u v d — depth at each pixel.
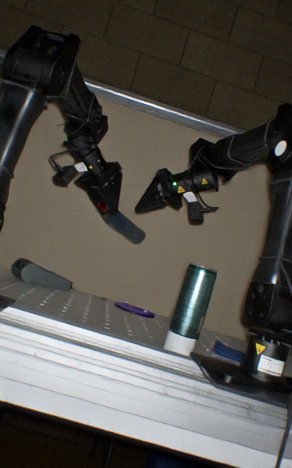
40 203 1.509
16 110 0.708
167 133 1.554
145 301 1.521
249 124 2.574
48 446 2.258
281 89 2.603
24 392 0.596
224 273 1.547
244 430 0.606
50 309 0.990
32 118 0.730
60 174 1.015
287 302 0.705
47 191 1.513
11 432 2.285
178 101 2.535
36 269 1.313
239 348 1.299
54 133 1.524
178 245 1.539
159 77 2.529
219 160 0.981
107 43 2.505
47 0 2.479
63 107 0.944
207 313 1.536
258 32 2.601
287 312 0.699
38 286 1.300
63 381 0.590
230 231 1.555
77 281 1.507
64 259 1.507
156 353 0.740
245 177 1.568
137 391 0.596
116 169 1.057
